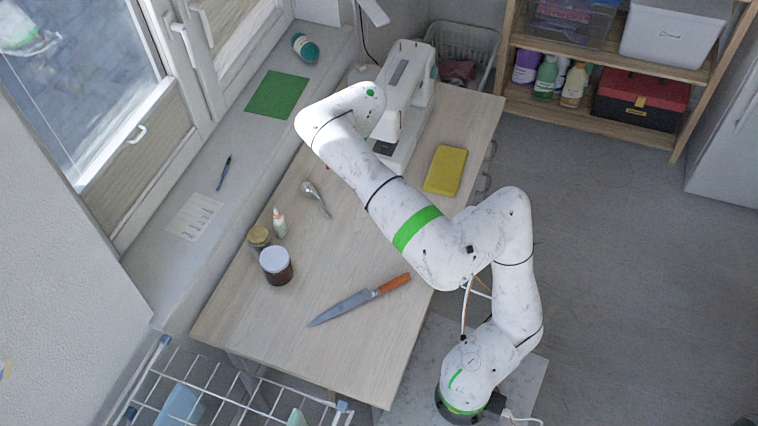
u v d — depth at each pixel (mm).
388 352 1694
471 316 2572
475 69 3393
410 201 1308
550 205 2886
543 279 2660
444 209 1967
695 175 2755
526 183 2966
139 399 1638
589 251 2732
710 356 2433
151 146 1659
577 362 2439
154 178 1702
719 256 2692
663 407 2325
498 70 2937
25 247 1121
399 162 1987
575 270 2680
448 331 1848
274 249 1793
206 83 1802
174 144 1754
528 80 3170
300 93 2038
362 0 1965
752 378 2376
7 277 1101
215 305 1800
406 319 1749
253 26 2021
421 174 2054
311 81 2073
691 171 2825
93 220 1506
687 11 2457
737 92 2442
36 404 1266
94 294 1341
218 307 1795
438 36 3438
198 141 1847
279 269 1756
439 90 2282
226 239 1852
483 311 2583
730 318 2523
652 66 2675
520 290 1477
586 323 2534
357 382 1648
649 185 2930
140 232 1739
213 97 1858
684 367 2411
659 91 2881
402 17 2919
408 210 1298
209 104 1865
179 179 1847
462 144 2124
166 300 1610
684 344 2466
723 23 2428
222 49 1888
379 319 1753
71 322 1296
